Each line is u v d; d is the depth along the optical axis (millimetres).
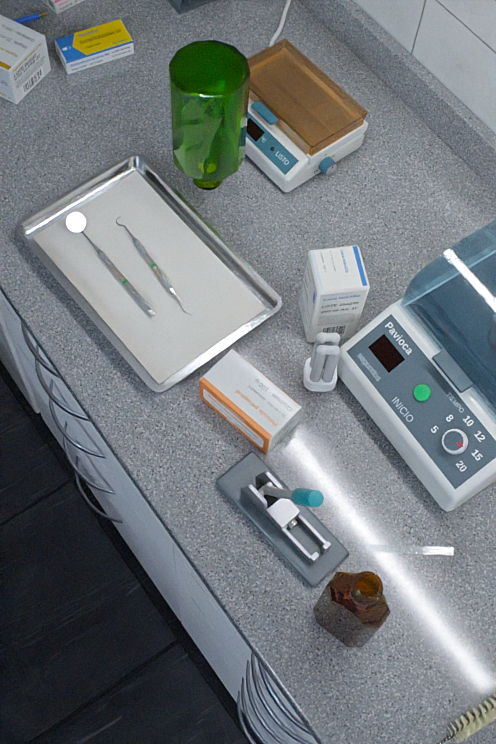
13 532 1836
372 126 1188
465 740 852
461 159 1170
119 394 998
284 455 975
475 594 916
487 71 1070
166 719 1688
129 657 1737
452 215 1129
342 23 1228
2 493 1872
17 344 1511
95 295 1051
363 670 878
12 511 1856
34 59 1160
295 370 1021
